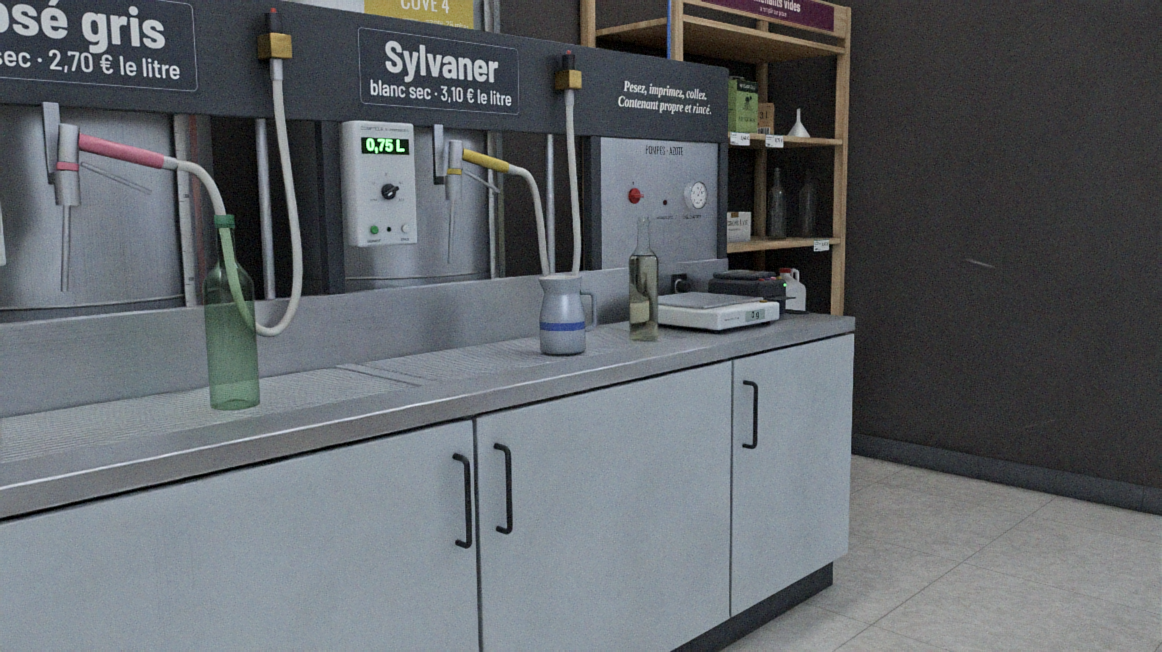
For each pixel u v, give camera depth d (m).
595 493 1.945
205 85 1.743
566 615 1.913
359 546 1.540
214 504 1.356
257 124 1.865
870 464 4.069
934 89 3.801
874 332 4.097
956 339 3.844
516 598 1.807
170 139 1.835
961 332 3.826
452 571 1.687
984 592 2.750
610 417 1.958
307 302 1.926
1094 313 3.468
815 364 2.538
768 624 2.563
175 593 1.326
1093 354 3.485
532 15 3.286
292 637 1.465
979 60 3.665
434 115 2.119
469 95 2.184
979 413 3.808
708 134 2.846
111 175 1.579
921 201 3.888
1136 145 3.315
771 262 4.430
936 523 3.331
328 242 1.955
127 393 1.685
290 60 1.860
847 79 3.972
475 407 1.693
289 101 1.866
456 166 2.083
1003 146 3.635
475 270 2.388
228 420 1.501
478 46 2.191
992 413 3.771
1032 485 3.687
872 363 4.119
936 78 3.791
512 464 1.770
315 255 2.265
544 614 1.866
